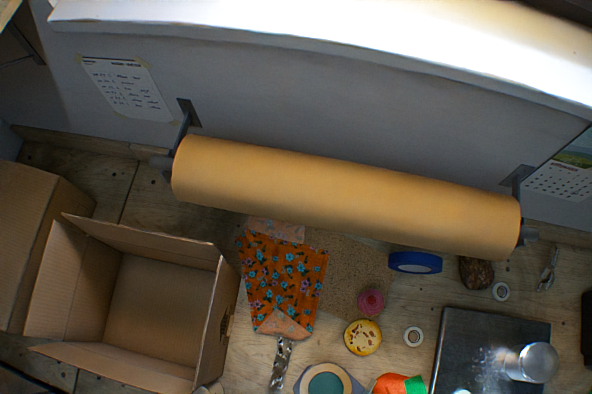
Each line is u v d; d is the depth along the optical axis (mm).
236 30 446
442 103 539
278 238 916
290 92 603
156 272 891
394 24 443
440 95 523
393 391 785
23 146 1022
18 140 1022
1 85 740
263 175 592
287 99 624
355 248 908
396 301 868
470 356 771
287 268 891
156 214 944
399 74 504
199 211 946
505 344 776
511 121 531
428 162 718
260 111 677
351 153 756
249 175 594
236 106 676
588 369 787
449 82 492
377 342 819
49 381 800
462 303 861
